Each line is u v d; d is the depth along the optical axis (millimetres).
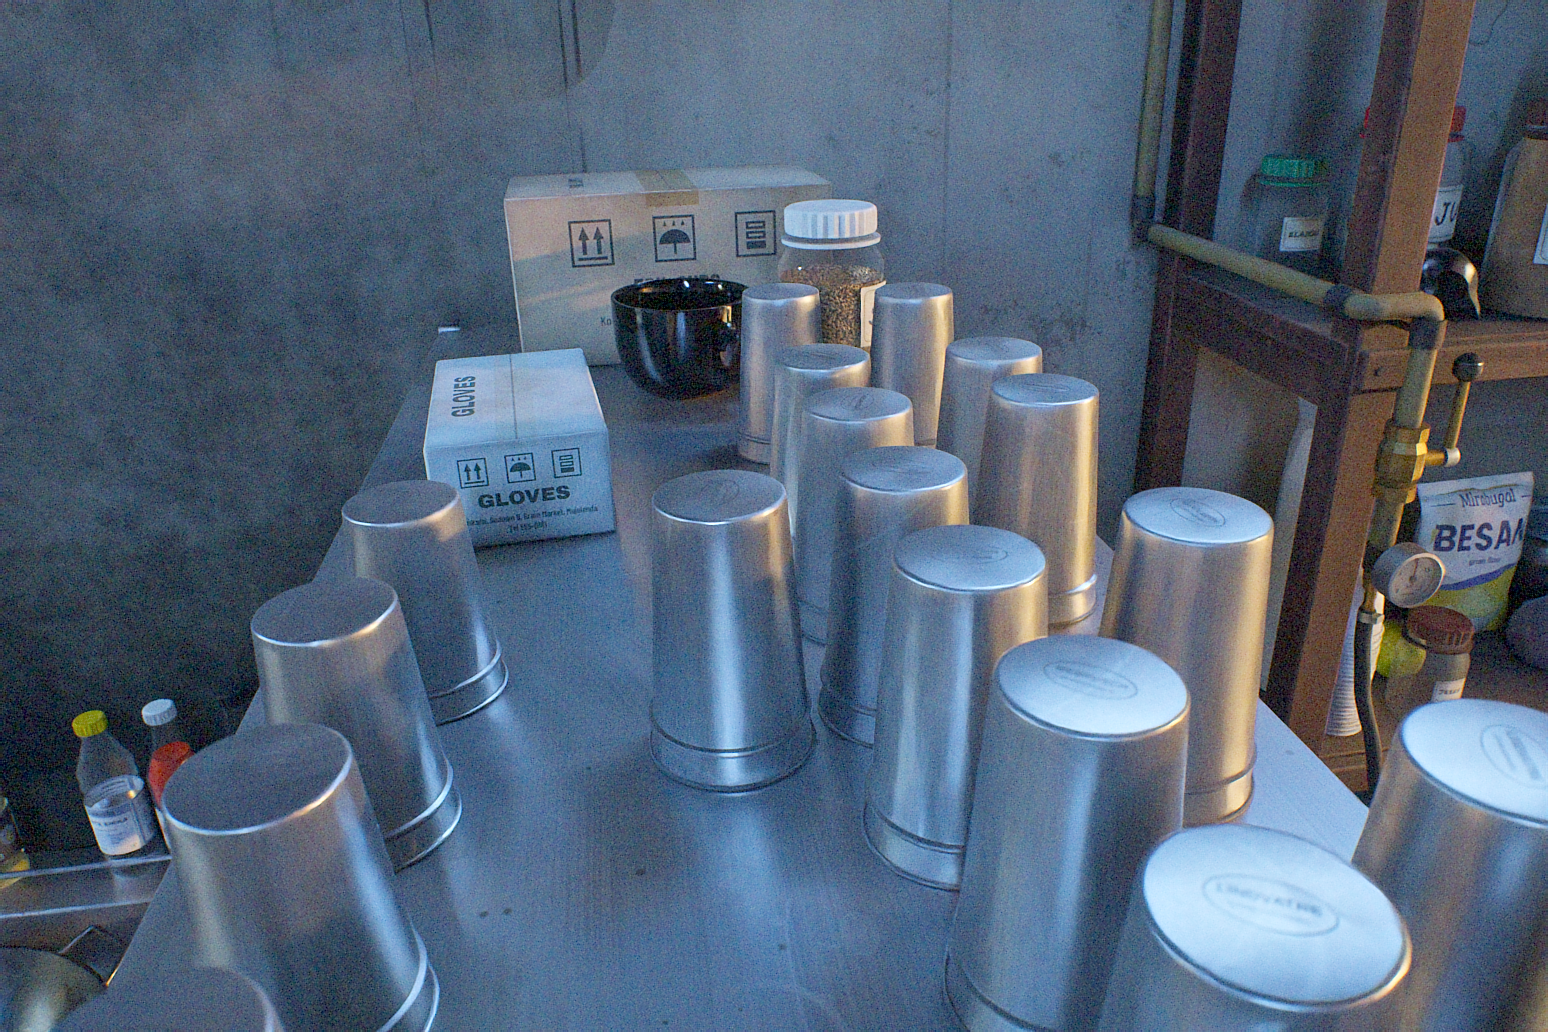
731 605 434
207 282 1177
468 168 1173
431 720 435
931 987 364
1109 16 1213
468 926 394
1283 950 221
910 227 1273
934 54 1200
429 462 655
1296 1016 209
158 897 411
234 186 1143
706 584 431
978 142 1246
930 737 389
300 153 1141
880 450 487
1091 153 1271
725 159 1211
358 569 490
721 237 1024
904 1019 353
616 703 524
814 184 1021
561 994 365
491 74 1137
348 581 427
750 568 432
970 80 1217
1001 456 561
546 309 1019
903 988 364
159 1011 238
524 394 742
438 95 1140
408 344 1237
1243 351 1178
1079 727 293
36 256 1140
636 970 374
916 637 380
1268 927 227
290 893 304
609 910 400
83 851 1408
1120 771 293
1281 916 229
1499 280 1065
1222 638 406
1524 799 261
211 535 1289
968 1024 347
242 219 1157
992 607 367
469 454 658
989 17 1194
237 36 1089
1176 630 408
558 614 605
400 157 1158
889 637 395
